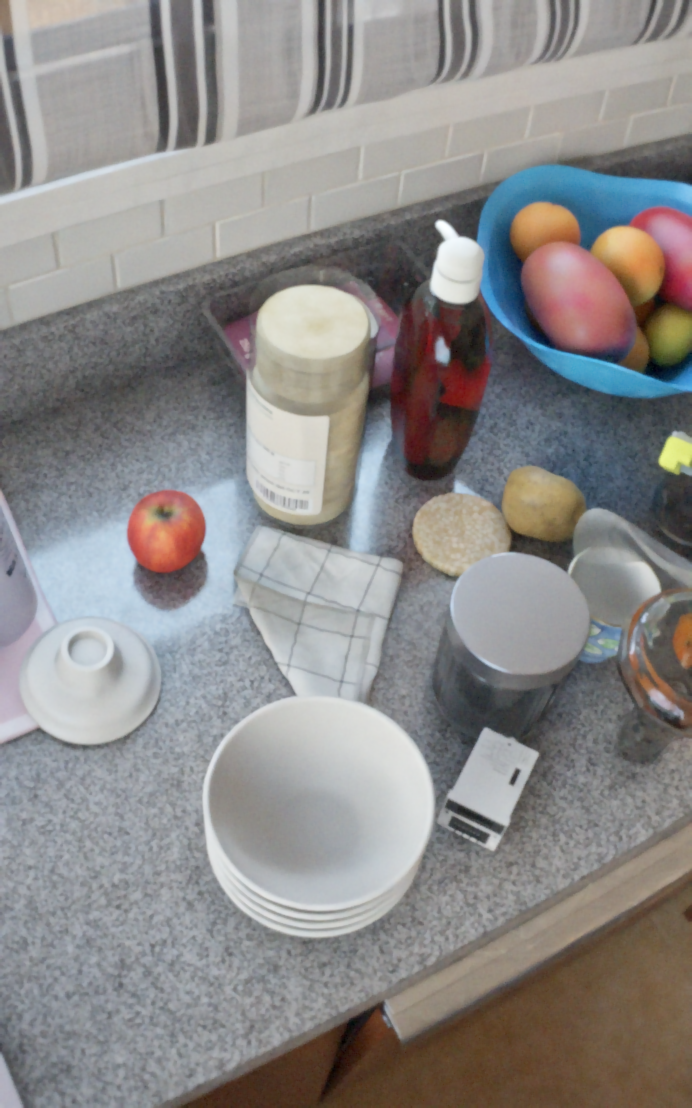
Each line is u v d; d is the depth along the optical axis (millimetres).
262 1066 888
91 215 912
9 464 998
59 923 762
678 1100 1497
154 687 869
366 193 1062
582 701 900
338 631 917
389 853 721
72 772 831
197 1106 900
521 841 826
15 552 841
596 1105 1490
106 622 883
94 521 969
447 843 821
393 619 933
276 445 893
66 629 872
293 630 911
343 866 732
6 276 919
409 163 1058
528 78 1039
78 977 741
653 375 1116
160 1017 730
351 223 1077
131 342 1028
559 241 1058
